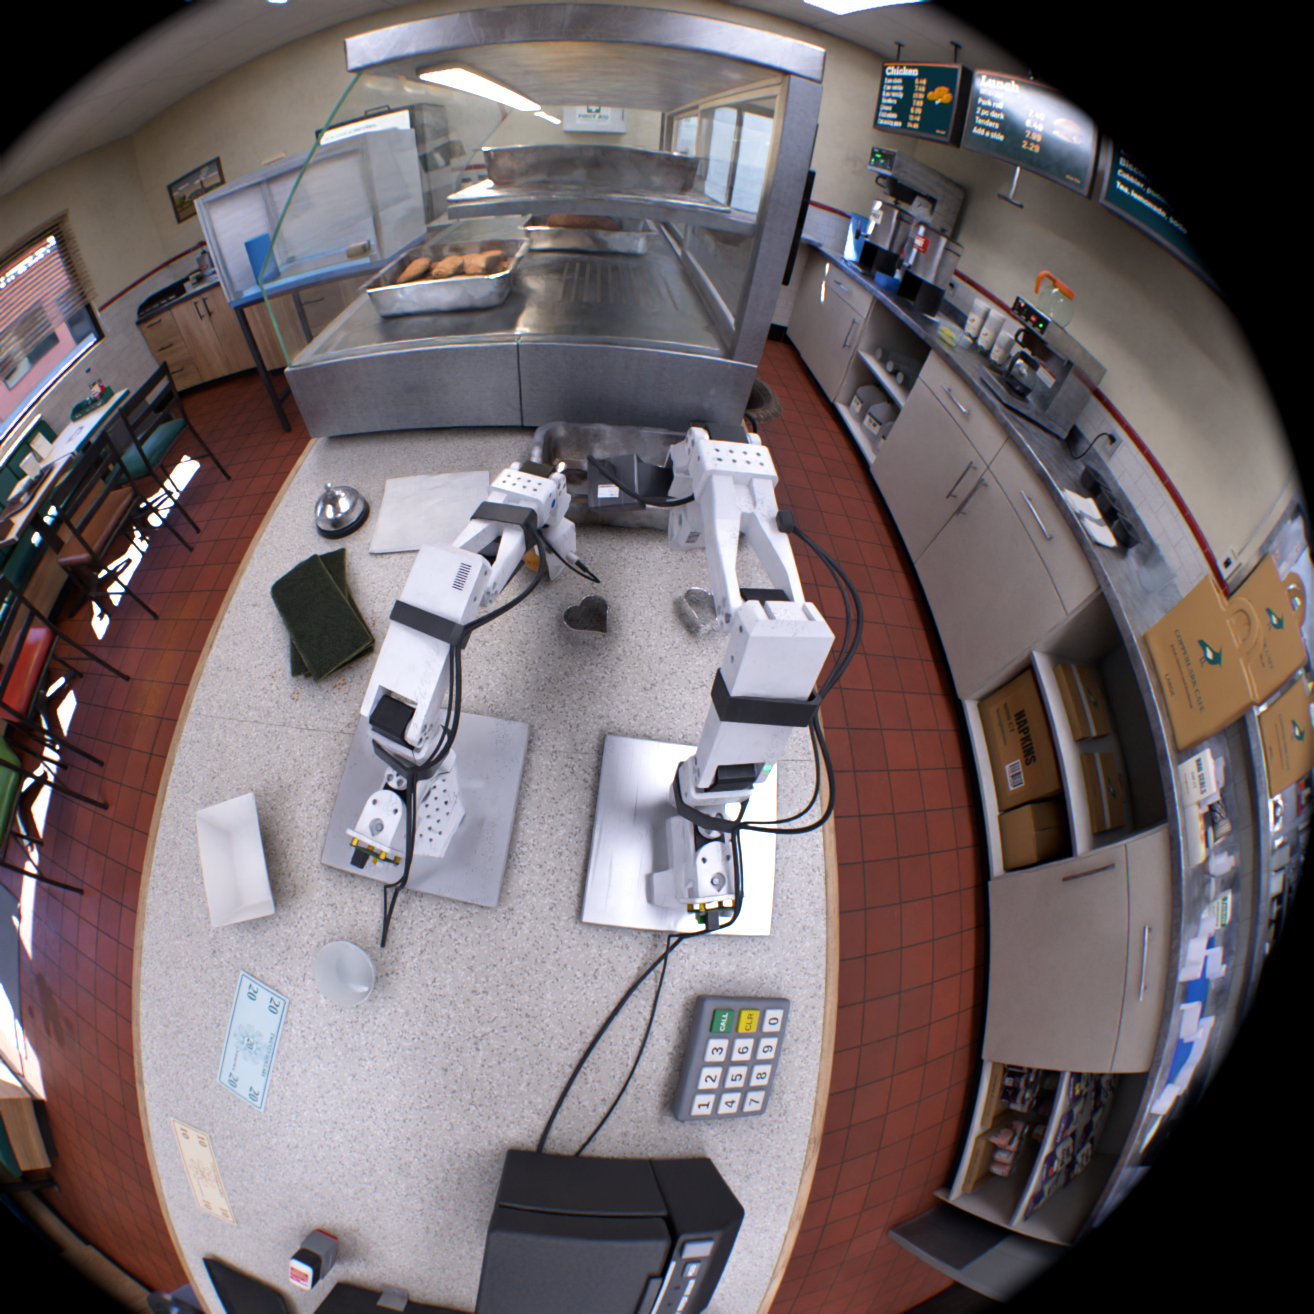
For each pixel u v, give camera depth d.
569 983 0.368
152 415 2.213
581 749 0.469
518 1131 0.297
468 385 0.604
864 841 1.252
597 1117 0.305
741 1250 0.204
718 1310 0.147
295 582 0.520
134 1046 0.278
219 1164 0.225
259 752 0.461
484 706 0.489
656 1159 0.280
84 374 1.592
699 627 0.515
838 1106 0.860
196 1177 0.202
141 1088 0.250
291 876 0.402
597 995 0.363
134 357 2.003
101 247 1.117
